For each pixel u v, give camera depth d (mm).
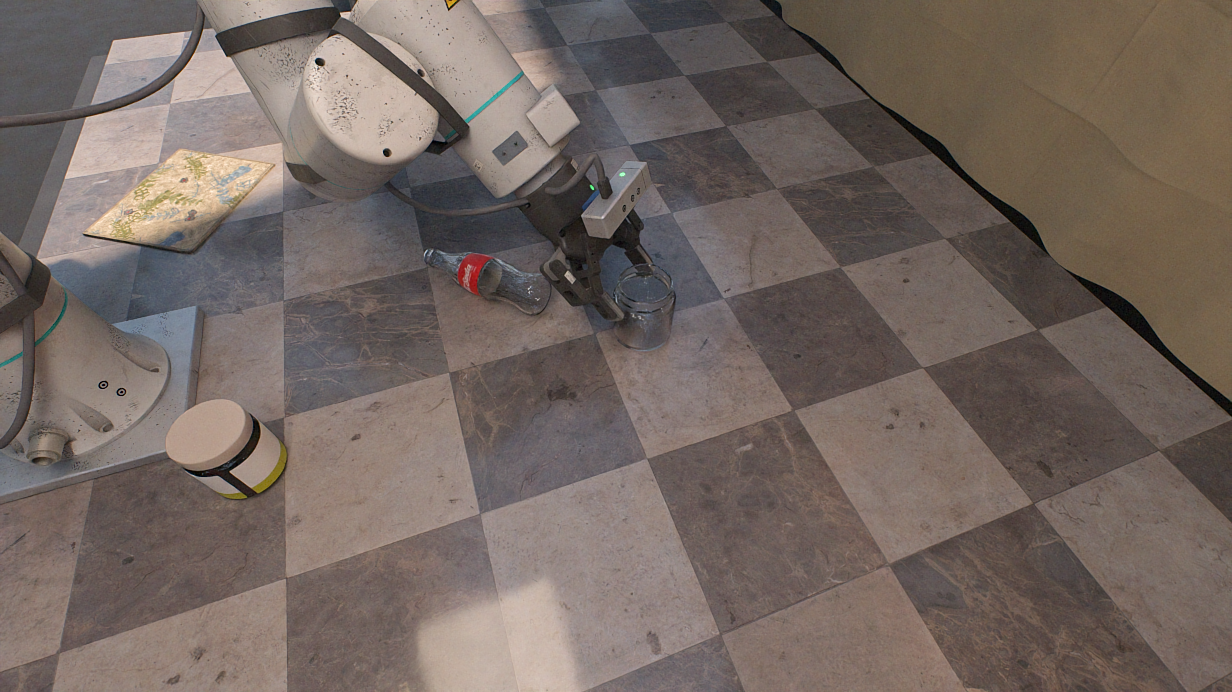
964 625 493
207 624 478
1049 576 520
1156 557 533
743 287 728
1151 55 632
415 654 469
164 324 648
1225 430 619
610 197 515
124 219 768
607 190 510
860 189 856
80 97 954
